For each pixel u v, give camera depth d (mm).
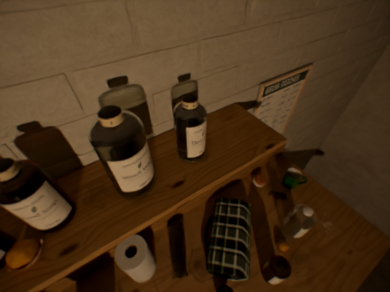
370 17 852
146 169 385
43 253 354
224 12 454
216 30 472
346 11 725
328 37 764
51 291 740
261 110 800
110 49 370
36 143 400
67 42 328
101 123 311
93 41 348
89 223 392
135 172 363
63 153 447
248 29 524
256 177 1078
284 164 1205
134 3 347
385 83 1267
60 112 389
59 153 441
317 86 987
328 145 1761
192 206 986
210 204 1028
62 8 300
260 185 1068
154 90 482
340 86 1166
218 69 555
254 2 483
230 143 543
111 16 340
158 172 478
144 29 381
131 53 399
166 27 402
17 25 284
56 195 349
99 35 347
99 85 399
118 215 402
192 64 492
